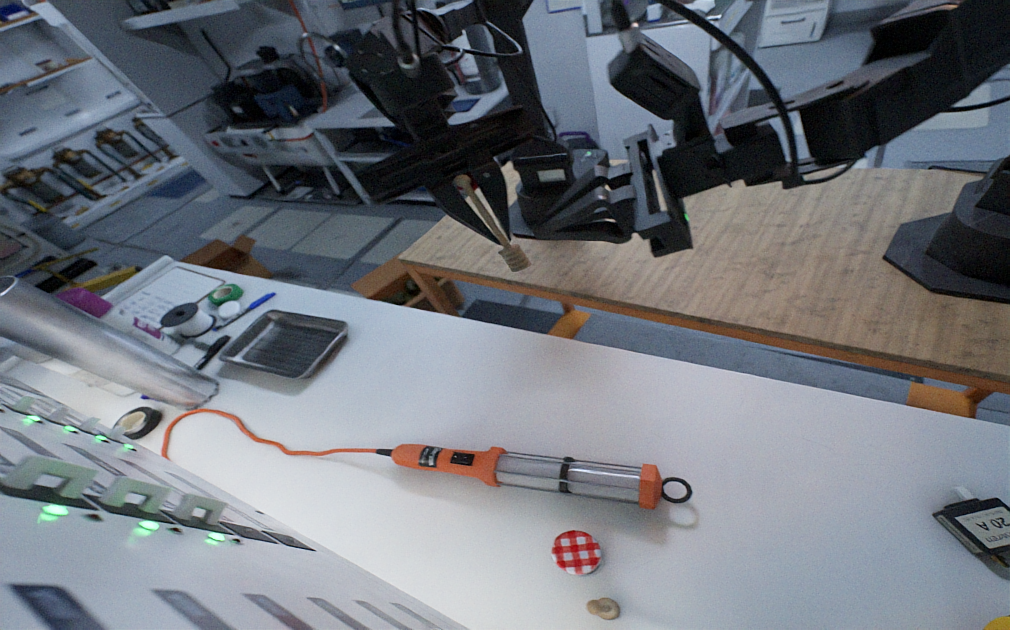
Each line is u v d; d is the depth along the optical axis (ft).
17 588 0.415
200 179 13.149
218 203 11.618
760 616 1.391
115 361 2.185
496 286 2.830
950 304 1.918
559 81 6.982
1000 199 1.842
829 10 9.928
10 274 7.716
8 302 1.840
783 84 9.135
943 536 1.431
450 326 2.586
